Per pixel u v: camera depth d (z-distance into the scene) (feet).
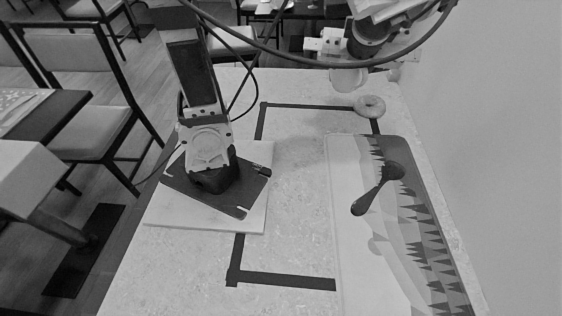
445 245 1.364
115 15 7.937
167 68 8.120
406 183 1.630
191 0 0.785
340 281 1.259
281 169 1.741
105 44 3.797
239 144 1.852
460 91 1.469
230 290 1.253
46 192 2.651
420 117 1.917
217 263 1.339
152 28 10.037
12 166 2.341
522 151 1.051
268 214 1.520
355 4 0.873
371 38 1.090
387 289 1.231
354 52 1.270
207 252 1.379
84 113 4.328
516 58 1.106
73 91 3.124
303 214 1.514
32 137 2.599
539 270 0.953
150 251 1.390
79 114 4.313
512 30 1.135
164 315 1.190
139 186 5.130
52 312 3.700
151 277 1.301
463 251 1.350
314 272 1.299
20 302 3.796
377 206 1.527
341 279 1.265
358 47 1.190
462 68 1.463
